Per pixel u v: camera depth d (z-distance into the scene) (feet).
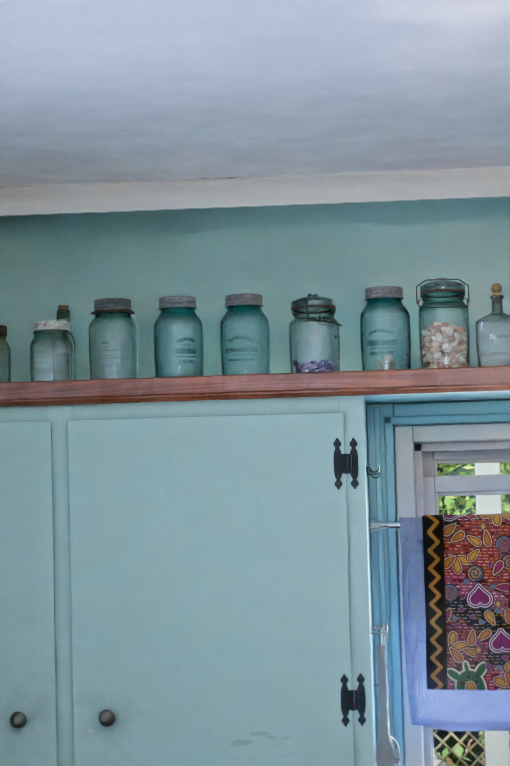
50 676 12.134
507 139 11.267
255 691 12.038
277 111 10.360
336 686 12.006
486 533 12.661
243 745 12.018
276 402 12.200
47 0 8.115
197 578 12.116
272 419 12.158
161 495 12.170
